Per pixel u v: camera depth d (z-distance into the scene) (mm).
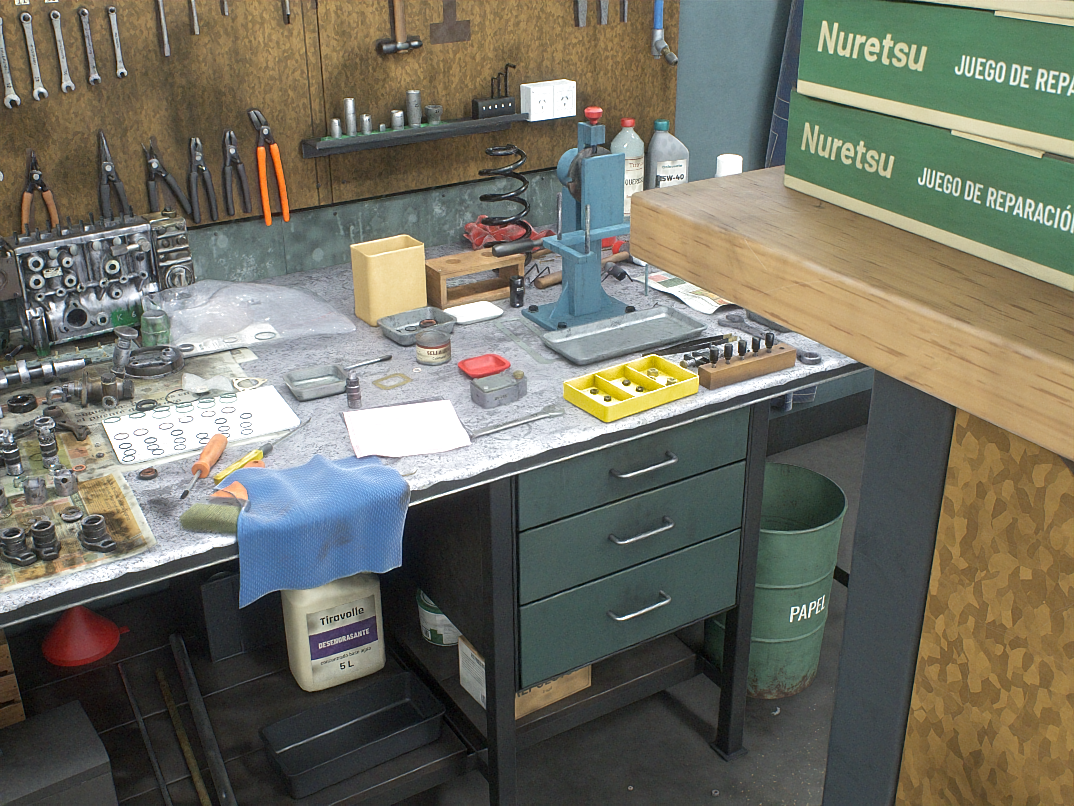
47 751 2114
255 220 2642
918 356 301
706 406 2126
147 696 2491
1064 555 524
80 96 2346
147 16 2356
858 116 358
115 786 2257
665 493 2194
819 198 381
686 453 2185
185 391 2163
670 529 2187
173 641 2617
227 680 2535
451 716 2728
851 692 670
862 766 677
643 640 2320
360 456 1917
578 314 2443
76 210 2421
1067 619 531
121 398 2123
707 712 2732
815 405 3862
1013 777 581
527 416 2048
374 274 2388
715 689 2805
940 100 326
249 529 1728
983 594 570
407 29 2644
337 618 2445
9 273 2237
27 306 2288
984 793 600
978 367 286
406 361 2278
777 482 2846
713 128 3234
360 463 1911
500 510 2008
